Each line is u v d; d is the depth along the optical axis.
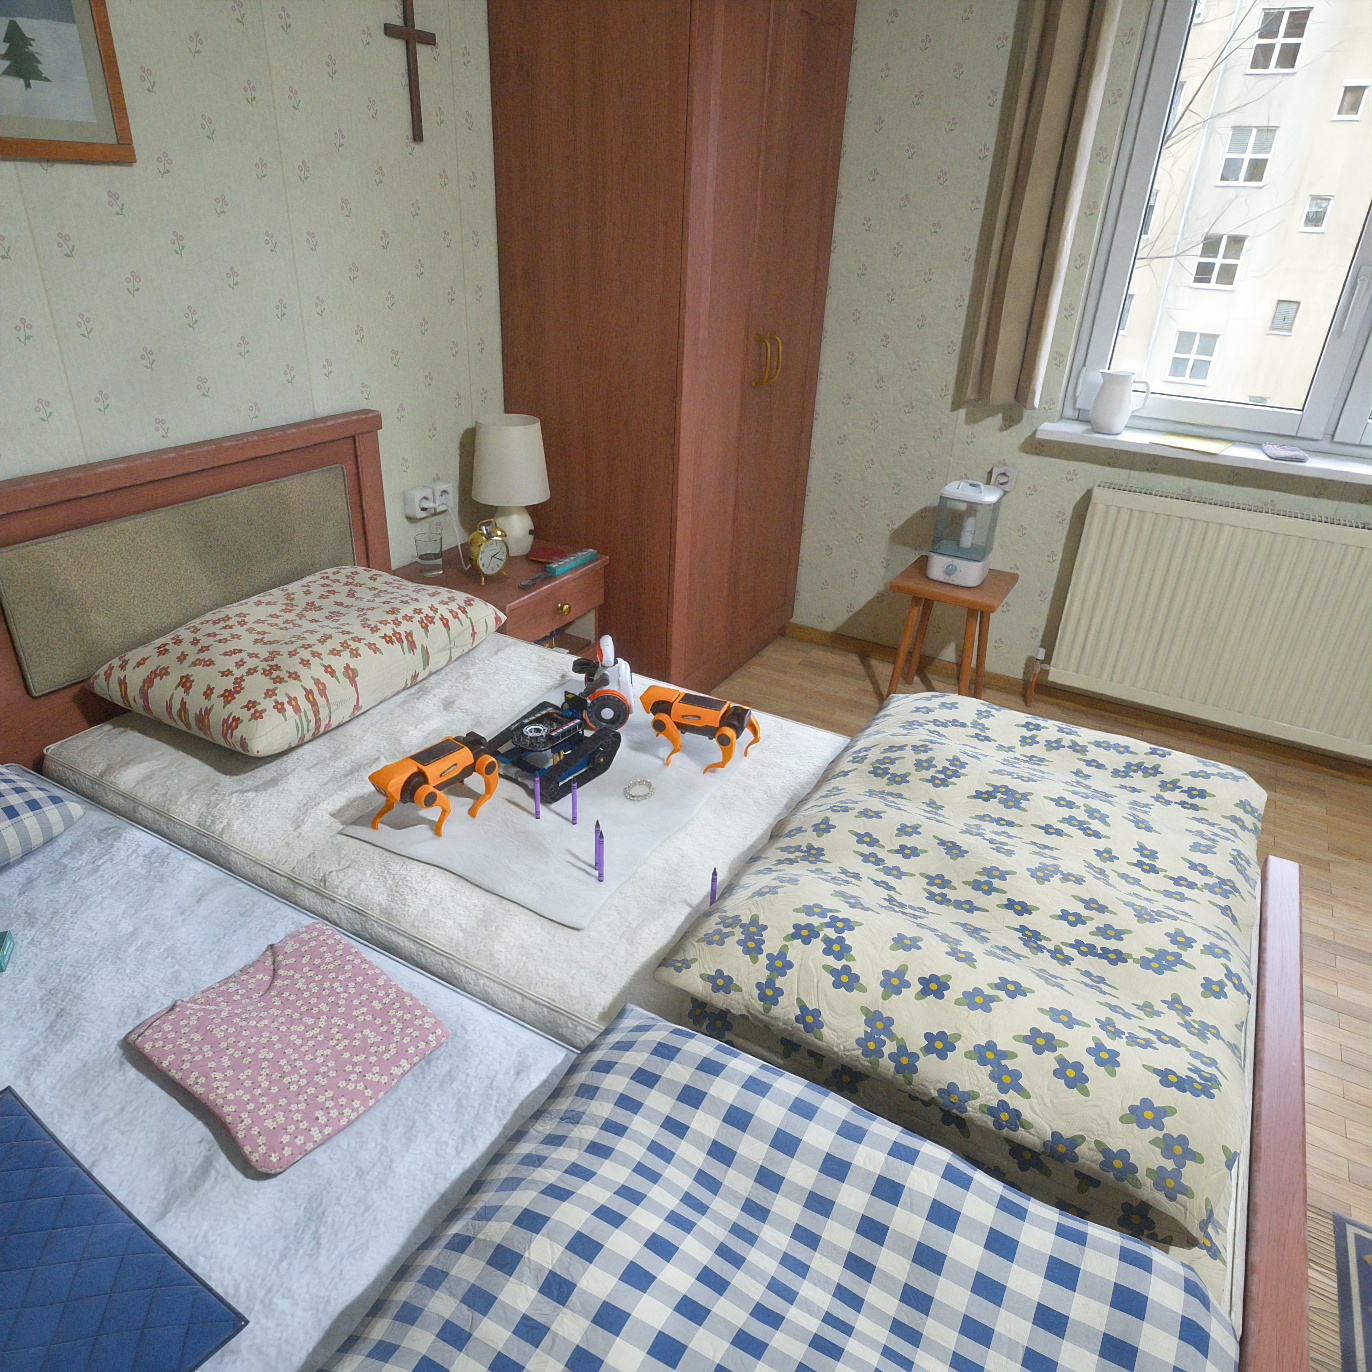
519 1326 0.719
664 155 2.219
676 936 1.357
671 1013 1.230
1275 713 2.764
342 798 1.625
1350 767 2.817
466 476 2.671
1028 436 2.925
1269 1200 1.049
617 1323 0.712
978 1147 0.984
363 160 2.111
